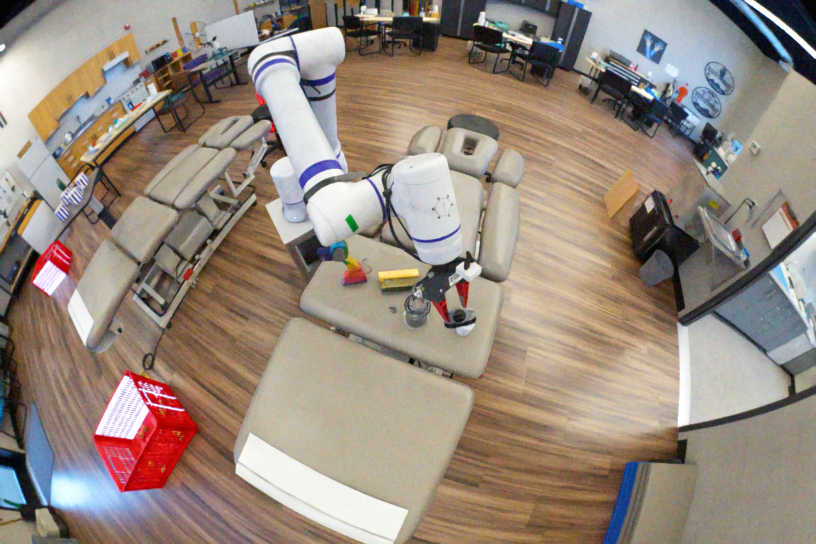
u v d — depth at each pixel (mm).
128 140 2957
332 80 694
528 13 4124
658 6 2081
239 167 2202
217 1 3010
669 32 2461
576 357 1463
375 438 706
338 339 852
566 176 2321
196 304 1515
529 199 2092
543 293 1668
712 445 795
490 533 988
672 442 1132
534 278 1720
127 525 658
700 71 2647
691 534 534
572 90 3926
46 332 1154
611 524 910
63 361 1091
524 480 1129
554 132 2778
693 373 1371
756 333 1312
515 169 1323
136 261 1086
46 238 1404
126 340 1323
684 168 3141
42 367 965
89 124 2023
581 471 1127
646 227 1734
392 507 605
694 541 474
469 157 1304
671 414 1235
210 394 1254
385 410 748
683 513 678
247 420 701
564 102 3439
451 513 1052
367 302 910
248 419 702
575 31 3765
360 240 1035
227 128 1586
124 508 722
